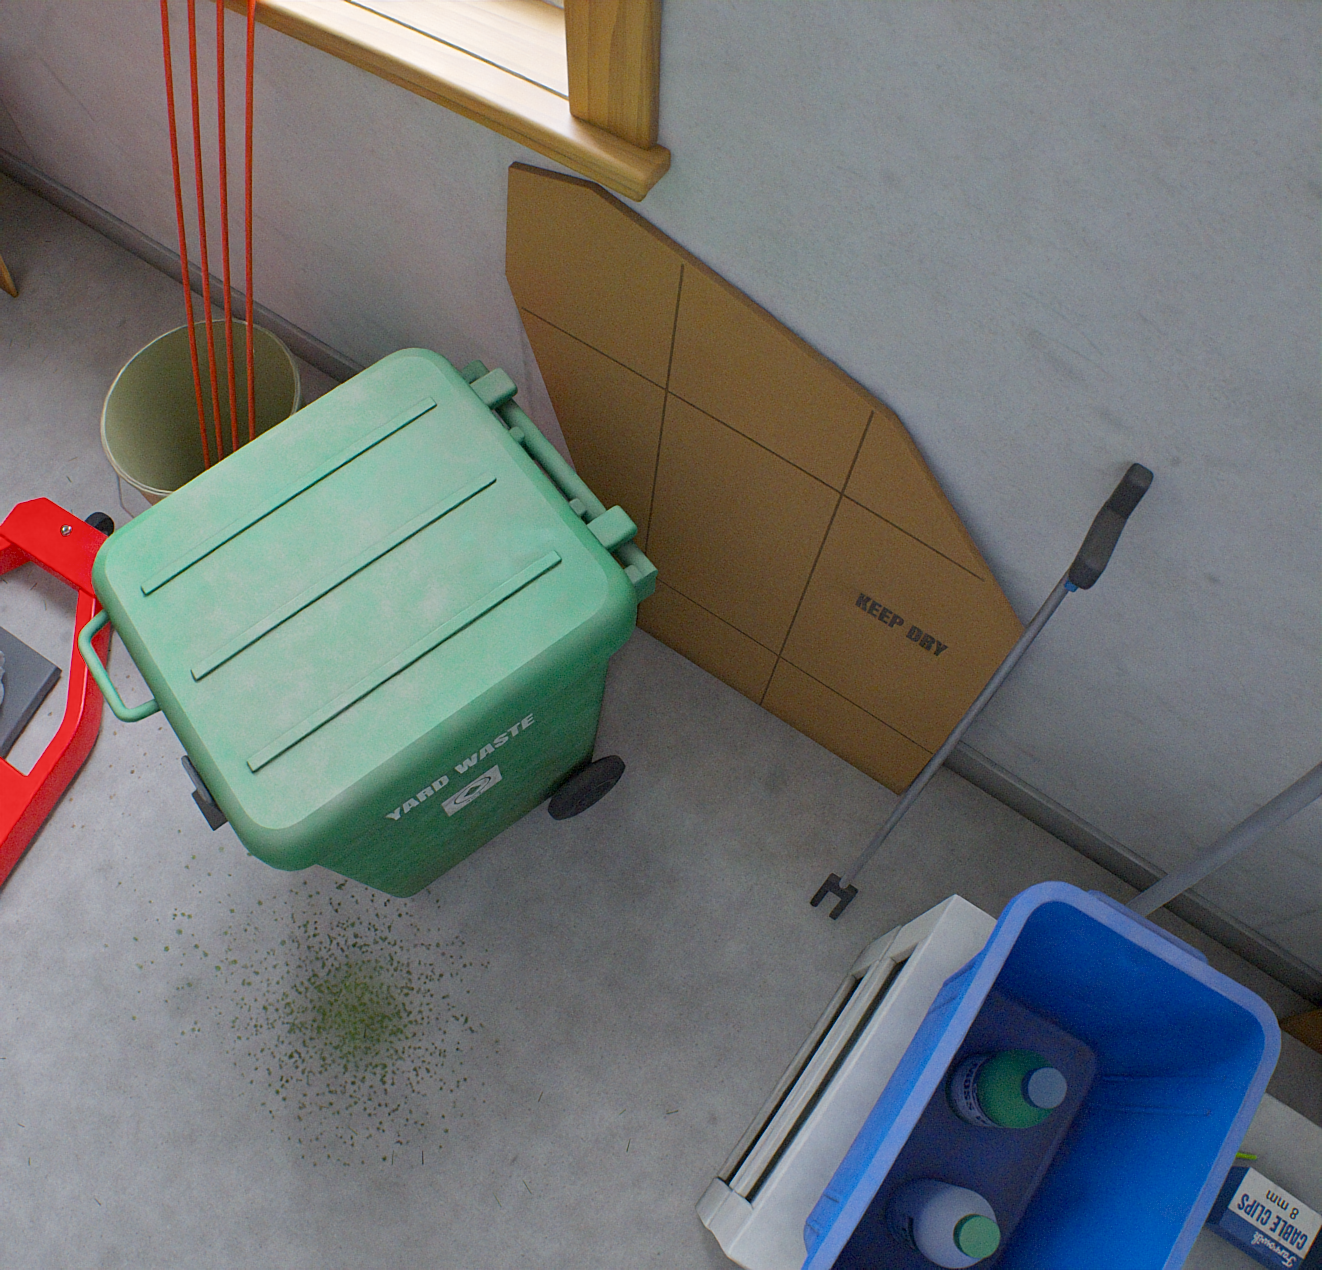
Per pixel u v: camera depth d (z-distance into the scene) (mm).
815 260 979
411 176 1258
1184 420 855
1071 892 842
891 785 1634
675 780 1655
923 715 1435
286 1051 1505
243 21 1185
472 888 1594
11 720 1641
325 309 1718
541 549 1112
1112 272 785
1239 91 608
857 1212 756
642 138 952
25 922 1562
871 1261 991
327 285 1641
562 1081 1496
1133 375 853
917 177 829
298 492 1132
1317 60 560
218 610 1087
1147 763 1313
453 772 1182
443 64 1009
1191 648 1083
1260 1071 787
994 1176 1019
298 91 1244
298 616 1085
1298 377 748
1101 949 871
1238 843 1006
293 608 1083
